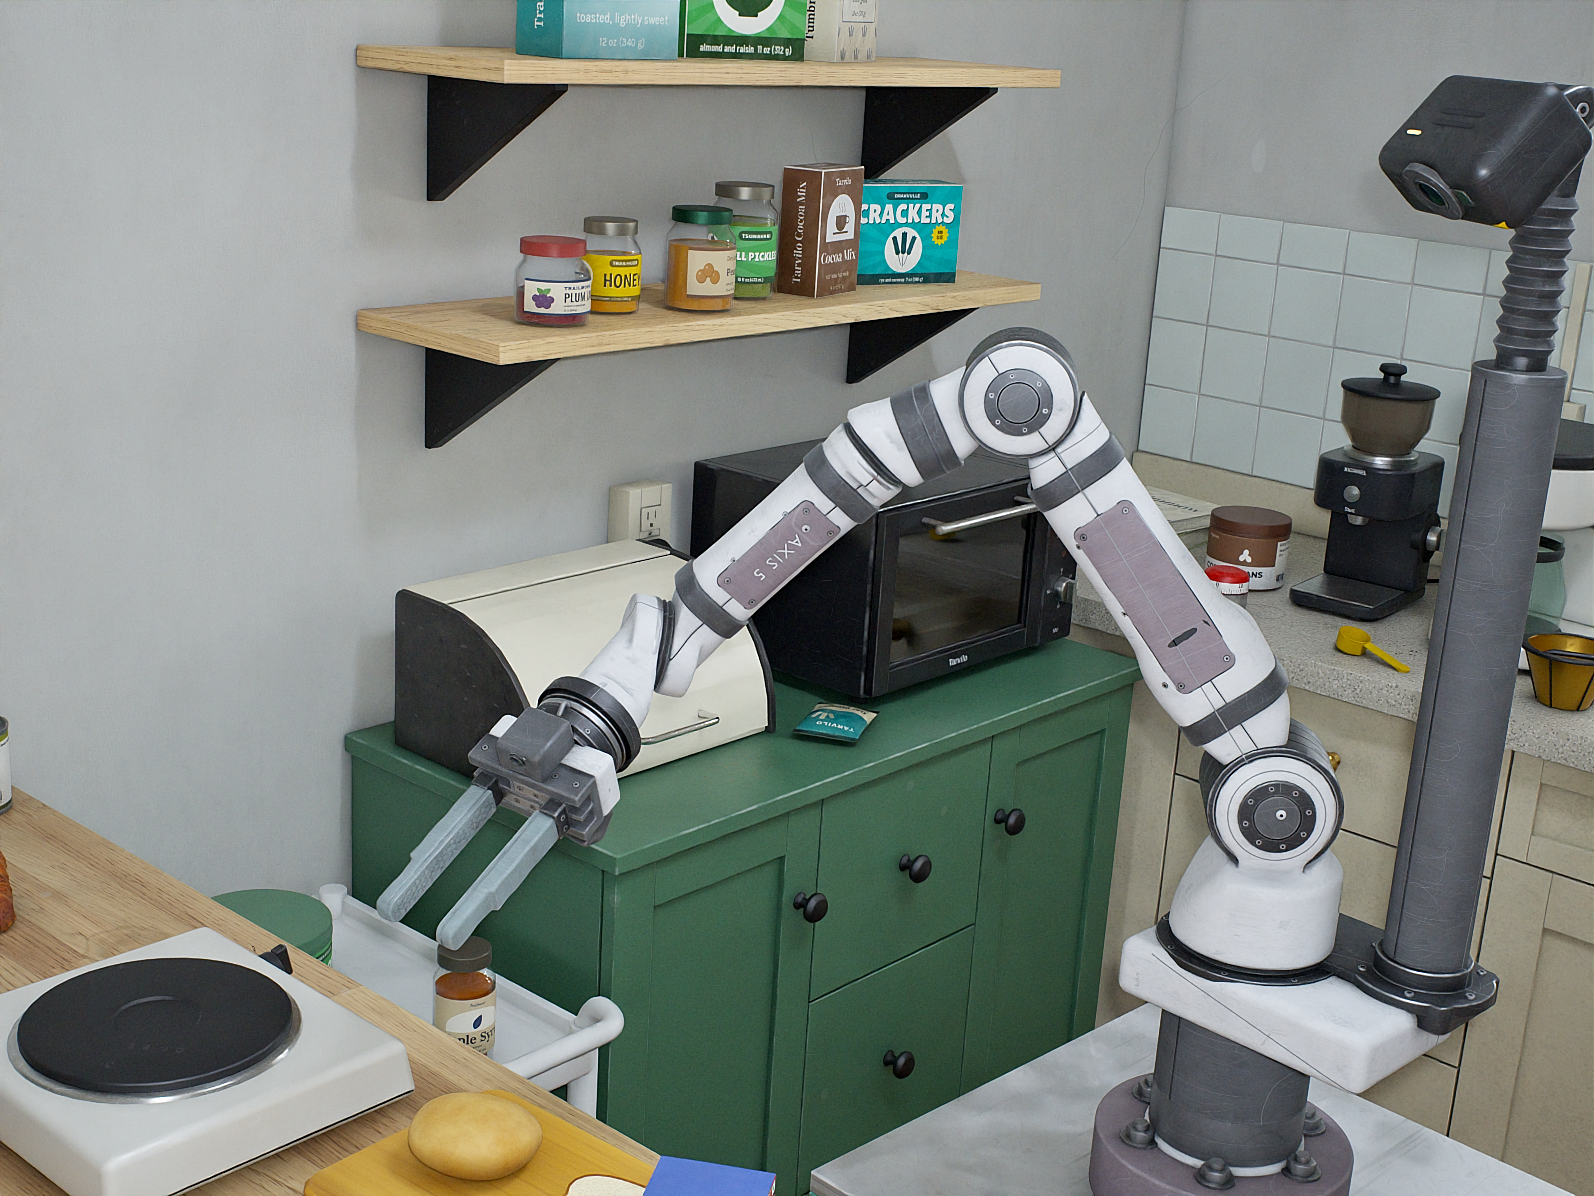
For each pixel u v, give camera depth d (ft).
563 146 7.654
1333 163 10.162
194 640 6.954
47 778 6.659
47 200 6.192
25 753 6.578
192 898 5.766
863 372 9.122
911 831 7.907
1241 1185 4.310
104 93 6.247
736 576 4.202
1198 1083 4.330
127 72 6.287
